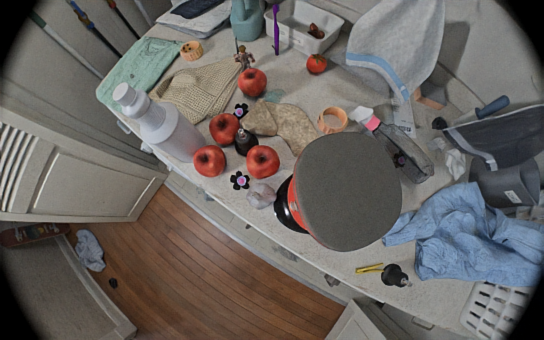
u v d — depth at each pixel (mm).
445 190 369
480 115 340
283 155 439
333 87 475
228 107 469
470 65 327
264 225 407
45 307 560
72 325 646
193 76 452
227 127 394
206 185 430
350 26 492
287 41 496
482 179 348
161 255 1236
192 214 1299
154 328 1094
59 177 531
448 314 325
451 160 410
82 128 653
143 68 503
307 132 442
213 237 1262
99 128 790
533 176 240
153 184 1241
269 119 438
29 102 346
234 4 420
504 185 273
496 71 269
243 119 416
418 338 591
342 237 284
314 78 482
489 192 332
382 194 323
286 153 439
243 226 1272
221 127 401
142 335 1071
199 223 1284
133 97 214
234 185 405
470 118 370
